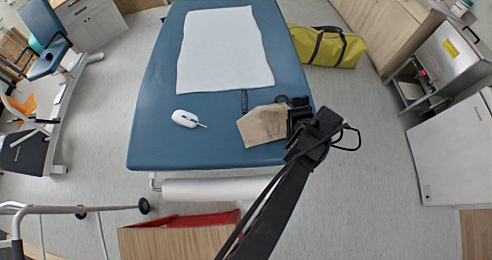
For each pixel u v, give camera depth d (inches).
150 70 28.07
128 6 73.57
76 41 54.97
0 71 49.87
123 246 18.43
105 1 51.92
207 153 22.48
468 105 24.55
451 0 28.23
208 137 23.31
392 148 47.70
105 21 59.30
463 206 33.53
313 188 43.71
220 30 31.80
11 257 26.54
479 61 19.68
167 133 23.50
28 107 54.21
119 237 18.89
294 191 8.89
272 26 32.66
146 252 18.39
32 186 40.50
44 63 38.83
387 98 55.21
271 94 25.91
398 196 41.71
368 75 59.16
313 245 37.90
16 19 51.29
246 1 37.18
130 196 42.22
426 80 37.20
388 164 45.71
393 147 47.83
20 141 30.04
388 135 49.46
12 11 46.43
